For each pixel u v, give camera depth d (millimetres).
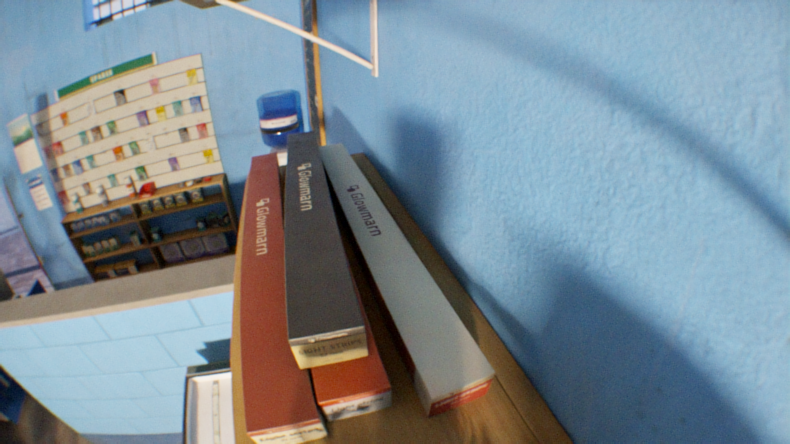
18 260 2272
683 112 89
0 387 764
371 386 194
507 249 239
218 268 865
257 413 170
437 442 189
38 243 1663
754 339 65
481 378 197
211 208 2271
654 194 113
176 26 1489
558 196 176
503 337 263
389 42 384
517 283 233
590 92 135
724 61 64
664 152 103
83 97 1392
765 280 62
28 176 1391
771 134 53
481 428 196
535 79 170
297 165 410
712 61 69
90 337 718
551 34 146
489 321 284
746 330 69
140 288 767
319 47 1046
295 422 168
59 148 1420
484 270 278
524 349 234
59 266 1863
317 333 188
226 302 852
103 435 995
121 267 2070
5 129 1098
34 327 594
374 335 272
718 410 76
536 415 200
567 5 127
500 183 231
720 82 69
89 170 1662
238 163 2176
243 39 1726
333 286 224
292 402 180
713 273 87
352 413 202
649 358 121
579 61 135
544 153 180
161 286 783
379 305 284
